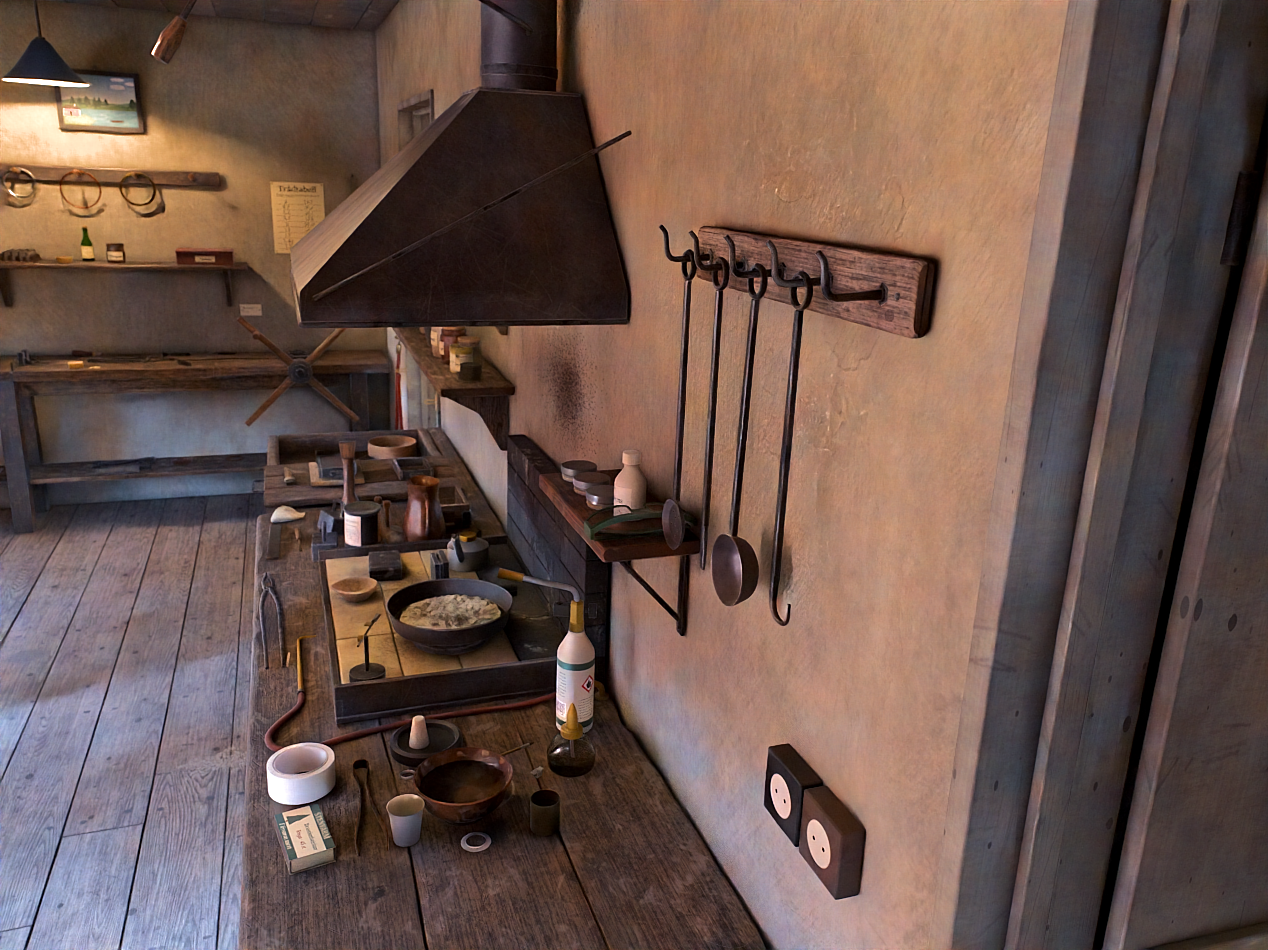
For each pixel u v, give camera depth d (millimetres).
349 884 1365
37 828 2766
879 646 1008
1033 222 769
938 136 871
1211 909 967
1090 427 791
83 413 5186
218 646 3815
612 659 1882
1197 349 804
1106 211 737
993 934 924
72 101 4781
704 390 1390
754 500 1260
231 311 5280
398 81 4384
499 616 1964
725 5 1255
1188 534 844
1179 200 738
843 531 1060
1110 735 901
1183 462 835
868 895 1059
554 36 1831
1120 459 792
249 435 5488
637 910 1337
